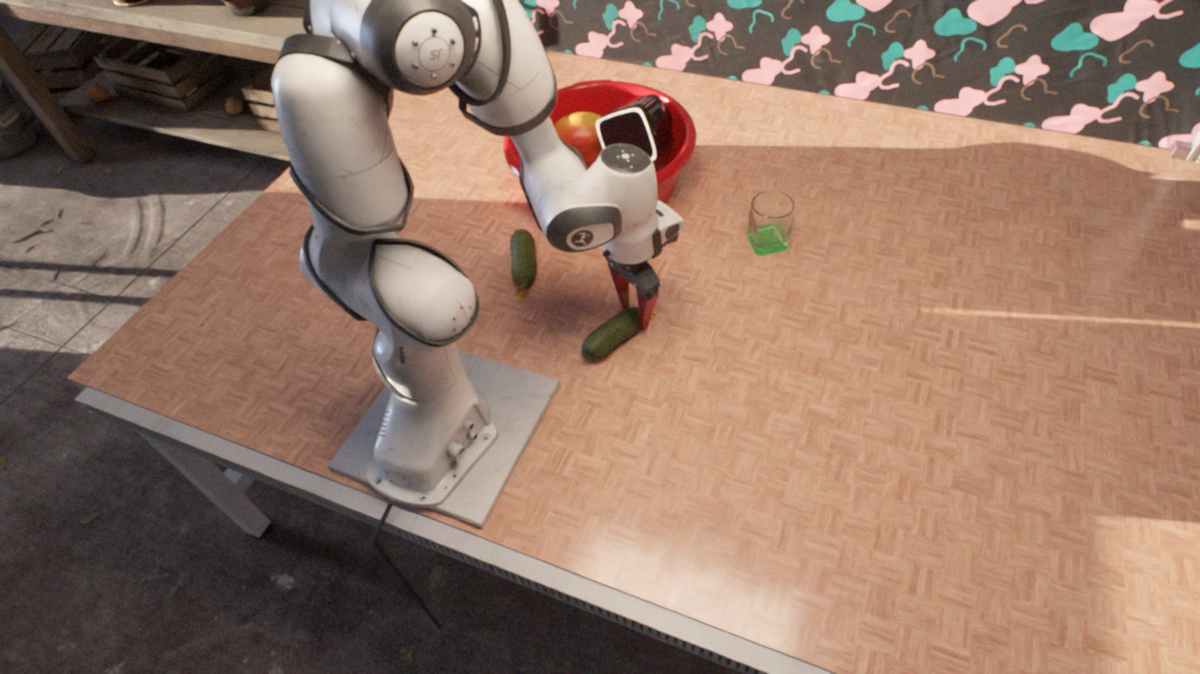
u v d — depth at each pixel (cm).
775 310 130.0
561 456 113.5
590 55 188.8
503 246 145.2
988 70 153.5
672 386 120.8
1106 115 151.2
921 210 144.4
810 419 115.0
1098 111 151.2
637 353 125.7
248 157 291.1
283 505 189.9
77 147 290.0
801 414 115.7
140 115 274.8
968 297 129.2
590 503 108.1
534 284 137.9
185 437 120.6
